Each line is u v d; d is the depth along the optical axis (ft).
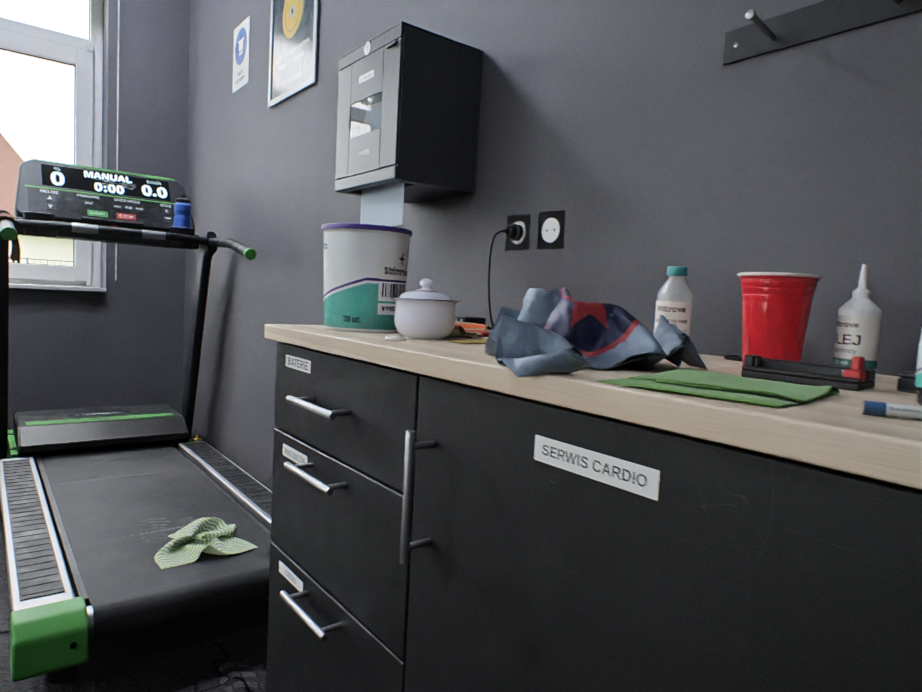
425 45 4.494
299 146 7.577
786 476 1.477
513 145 4.552
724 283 3.270
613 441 1.879
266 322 8.474
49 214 8.154
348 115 4.990
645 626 1.792
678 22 3.476
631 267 3.735
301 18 7.461
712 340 3.325
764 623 1.520
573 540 2.008
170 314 11.716
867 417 1.489
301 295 7.552
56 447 8.755
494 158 4.720
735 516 1.577
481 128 4.840
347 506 3.241
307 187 7.399
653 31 3.605
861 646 1.353
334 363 3.351
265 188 8.479
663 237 3.559
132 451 9.236
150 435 9.481
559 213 4.195
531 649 2.163
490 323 4.766
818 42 2.899
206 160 10.659
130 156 11.073
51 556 5.521
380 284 3.663
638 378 1.916
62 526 6.366
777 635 1.495
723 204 3.272
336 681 3.351
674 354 2.413
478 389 2.392
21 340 10.363
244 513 6.959
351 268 3.626
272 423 8.319
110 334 11.145
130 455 9.019
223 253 9.945
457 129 4.732
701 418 1.578
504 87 4.626
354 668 3.189
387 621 2.928
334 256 3.666
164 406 10.731
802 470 1.448
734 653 1.581
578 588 1.992
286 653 3.896
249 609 6.206
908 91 2.619
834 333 2.851
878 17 2.691
